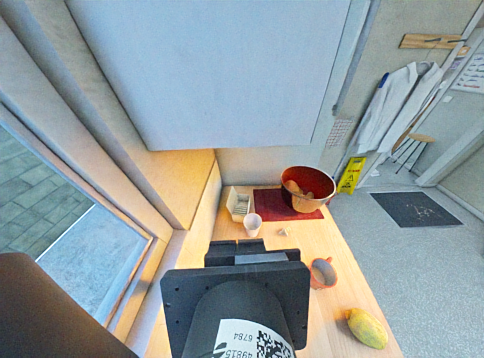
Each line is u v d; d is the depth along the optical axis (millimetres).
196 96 178
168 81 167
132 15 127
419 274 1060
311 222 611
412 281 1030
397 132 1197
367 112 1018
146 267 267
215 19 129
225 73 160
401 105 1065
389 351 303
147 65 156
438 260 1121
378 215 1541
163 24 132
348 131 1338
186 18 129
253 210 685
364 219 1516
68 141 152
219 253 99
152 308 241
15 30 105
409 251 1209
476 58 1341
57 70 128
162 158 282
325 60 147
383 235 1353
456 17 757
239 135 215
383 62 954
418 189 1803
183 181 370
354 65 175
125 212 236
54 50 117
